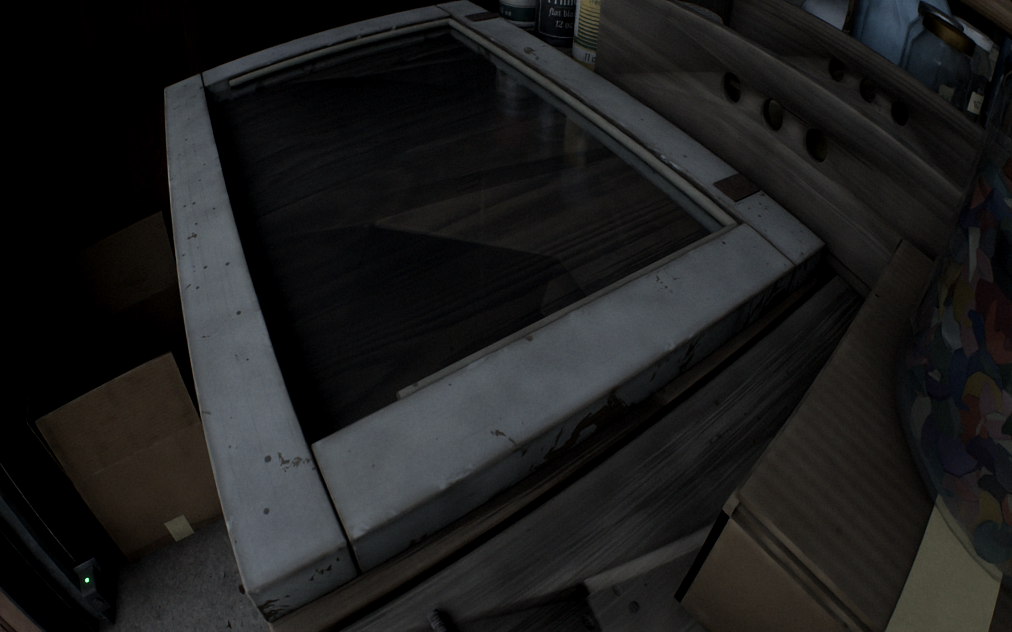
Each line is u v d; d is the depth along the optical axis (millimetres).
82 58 805
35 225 885
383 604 236
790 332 354
